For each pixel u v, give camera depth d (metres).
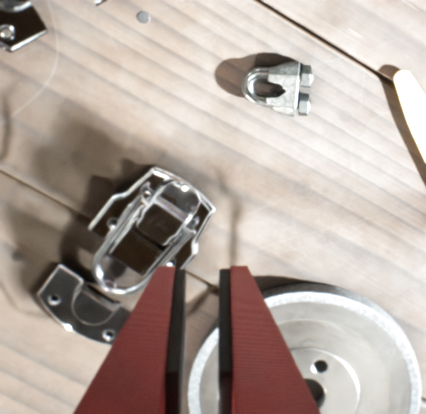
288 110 0.406
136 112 0.413
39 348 0.448
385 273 0.443
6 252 0.432
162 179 0.419
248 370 0.121
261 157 0.422
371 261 0.440
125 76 0.408
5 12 0.387
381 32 0.407
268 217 0.431
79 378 0.453
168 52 0.406
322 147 0.422
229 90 0.412
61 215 0.426
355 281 0.443
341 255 0.439
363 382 0.449
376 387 0.450
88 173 0.420
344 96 0.415
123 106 0.412
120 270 0.437
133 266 0.421
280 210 0.431
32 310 0.441
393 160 0.425
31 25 0.389
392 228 0.436
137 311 0.136
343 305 0.434
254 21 0.403
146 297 0.141
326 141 0.421
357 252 0.439
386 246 0.438
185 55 0.406
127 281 0.438
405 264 0.442
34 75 0.406
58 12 0.398
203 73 0.409
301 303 0.433
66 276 0.432
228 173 0.424
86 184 0.422
